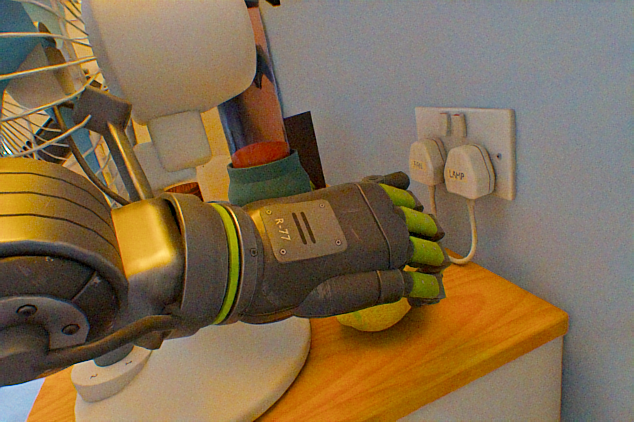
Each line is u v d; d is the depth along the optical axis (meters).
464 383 0.297
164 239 0.157
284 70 0.939
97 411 0.296
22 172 0.137
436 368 0.295
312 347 0.344
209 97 0.277
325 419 0.271
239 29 0.260
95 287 0.127
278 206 0.202
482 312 0.344
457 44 0.380
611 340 0.318
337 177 0.813
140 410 0.283
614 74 0.256
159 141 0.282
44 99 0.255
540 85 0.309
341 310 0.198
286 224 0.195
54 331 0.124
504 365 0.319
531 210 0.355
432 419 0.304
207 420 0.269
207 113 0.978
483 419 0.328
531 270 0.377
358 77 0.593
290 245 0.188
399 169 0.560
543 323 0.317
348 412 0.273
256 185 0.466
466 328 0.329
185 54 0.246
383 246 0.206
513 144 0.347
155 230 0.161
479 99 0.375
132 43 0.232
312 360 0.329
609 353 0.323
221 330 0.333
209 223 0.162
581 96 0.281
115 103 0.204
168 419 0.273
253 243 0.174
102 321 0.135
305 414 0.278
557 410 0.366
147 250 0.152
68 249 0.120
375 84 0.552
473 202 0.394
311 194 0.220
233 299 0.171
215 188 0.807
